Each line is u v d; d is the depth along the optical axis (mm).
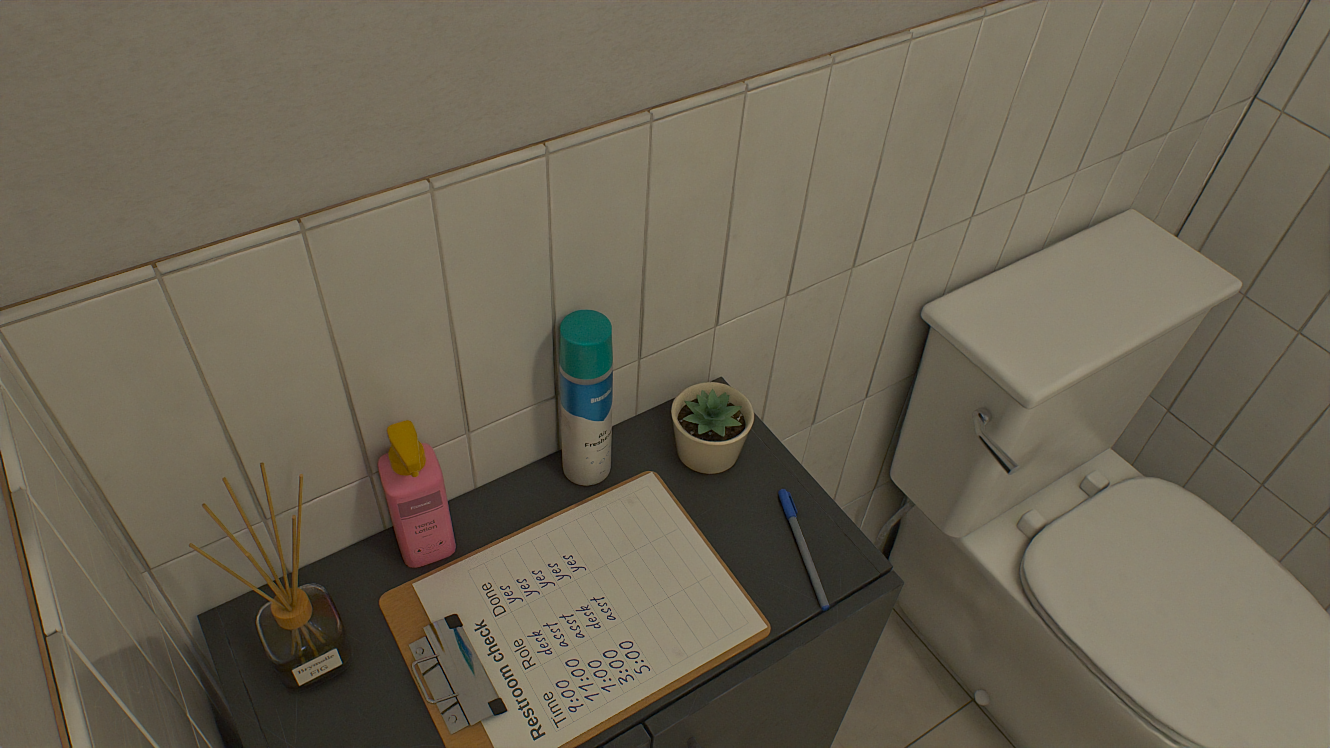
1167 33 1249
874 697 1773
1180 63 1321
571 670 909
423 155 754
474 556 988
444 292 845
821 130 987
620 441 1105
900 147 1083
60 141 600
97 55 580
